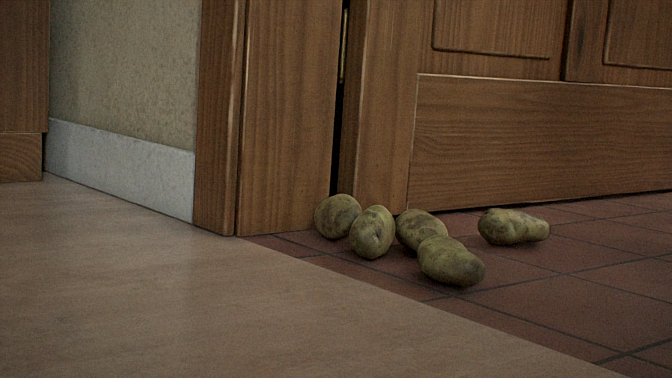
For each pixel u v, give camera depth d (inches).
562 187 61.40
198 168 44.25
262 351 27.01
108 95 52.96
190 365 25.39
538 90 57.64
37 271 34.30
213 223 43.46
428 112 50.94
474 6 52.32
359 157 47.85
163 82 47.86
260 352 26.91
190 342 27.36
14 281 32.69
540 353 28.73
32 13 53.32
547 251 45.09
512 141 56.71
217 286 34.00
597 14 60.71
